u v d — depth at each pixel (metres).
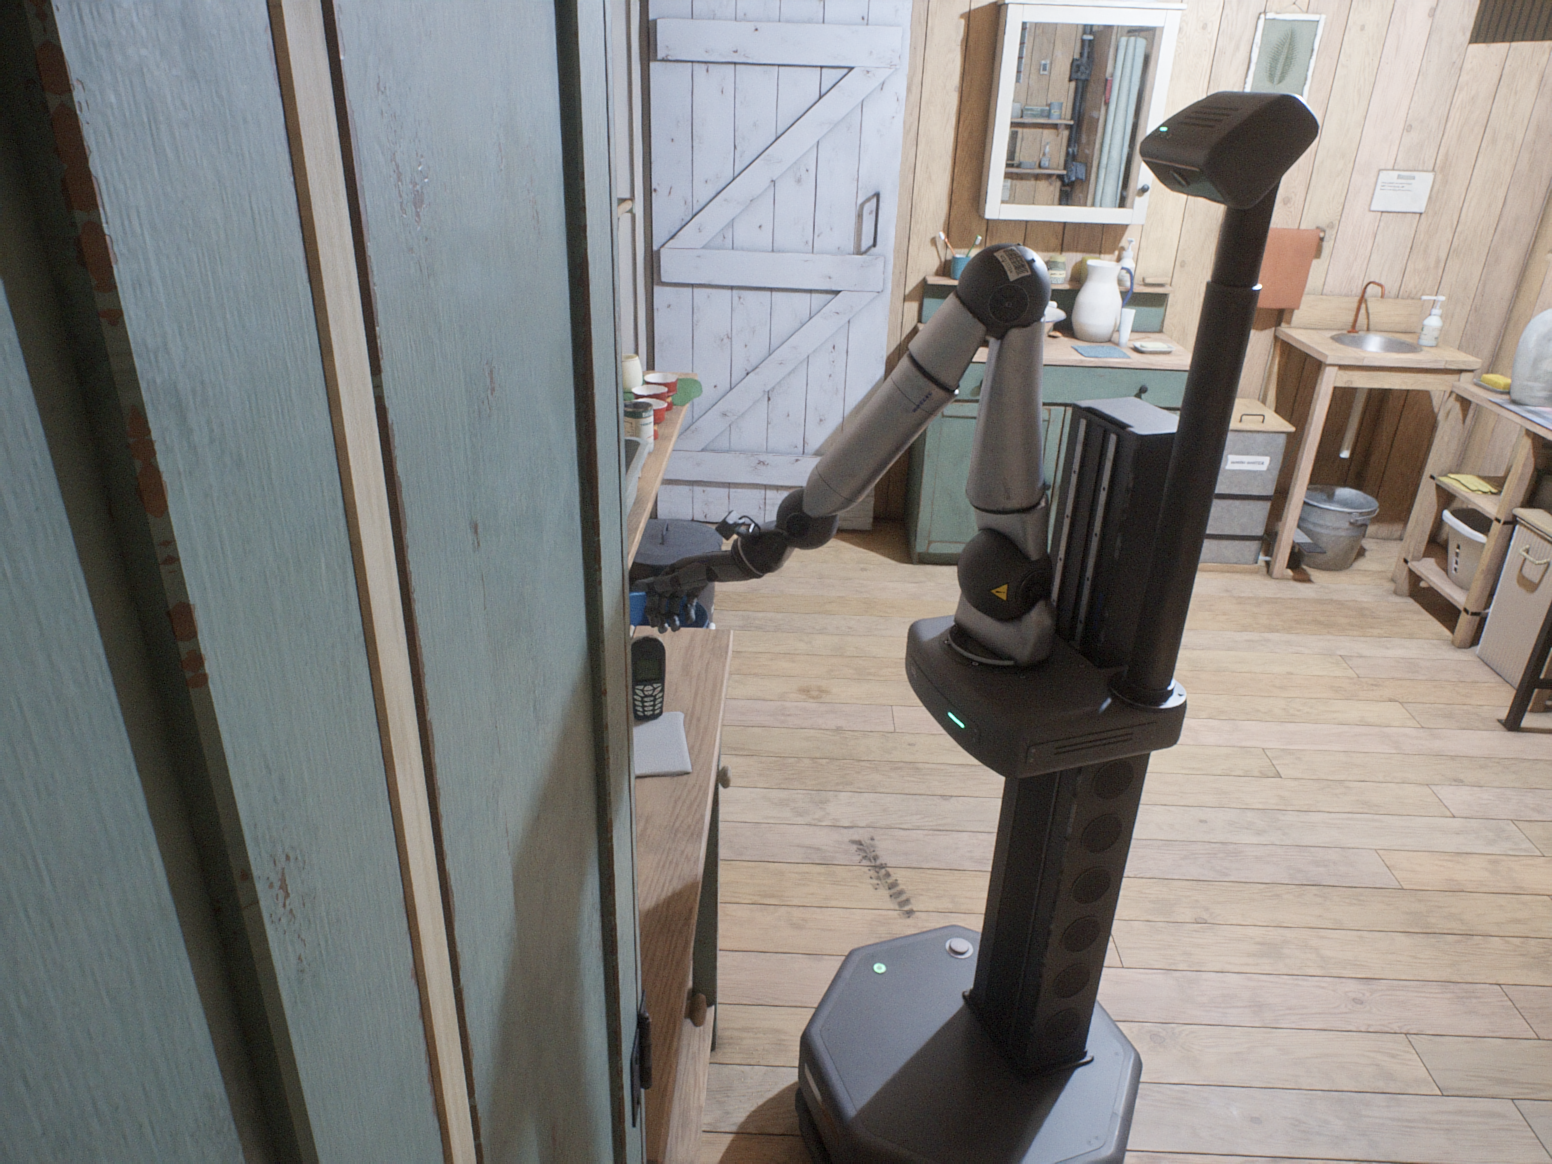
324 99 0.197
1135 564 1.302
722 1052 1.980
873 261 3.771
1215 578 3.965
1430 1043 2.056
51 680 0.140
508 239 0.350
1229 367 1.084
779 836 2.543
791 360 3.943
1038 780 1.504
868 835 2.558
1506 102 3.665
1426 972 2.221
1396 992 2.169
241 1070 0.195
